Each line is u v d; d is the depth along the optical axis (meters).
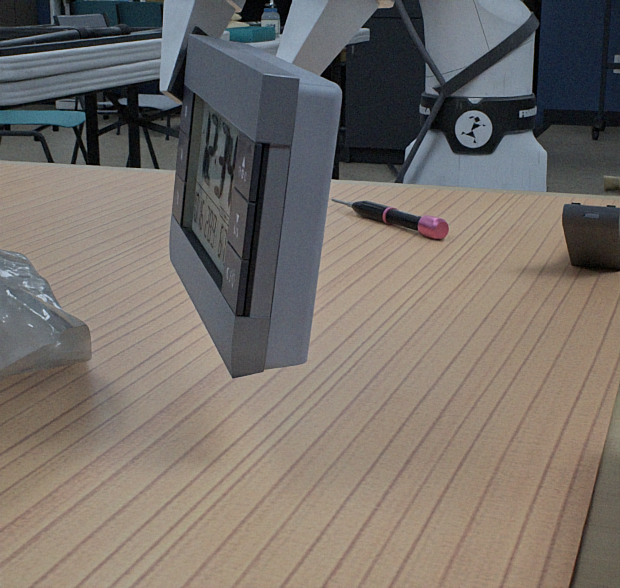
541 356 0.539
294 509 0.384
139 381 0.506
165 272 0.693
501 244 0.765
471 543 0.361
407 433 0.448
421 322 0.592
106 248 0.754
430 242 0.771
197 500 0.391
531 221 0.837
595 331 0.577
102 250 0.749
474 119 1.142
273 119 0.361
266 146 0.363
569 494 0.395
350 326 0.585
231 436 0.445
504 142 1.155
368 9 0.459
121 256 0.733
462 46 1.133
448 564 0.348
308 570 0.345
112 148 6.561
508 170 1.163
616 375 0.513
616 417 0.470
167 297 0.639
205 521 0.376
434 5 1.139
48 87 2.356
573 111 7.550
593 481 0.405
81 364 0.528
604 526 0.377
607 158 6.187
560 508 0.385
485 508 0.385
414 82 5.782
